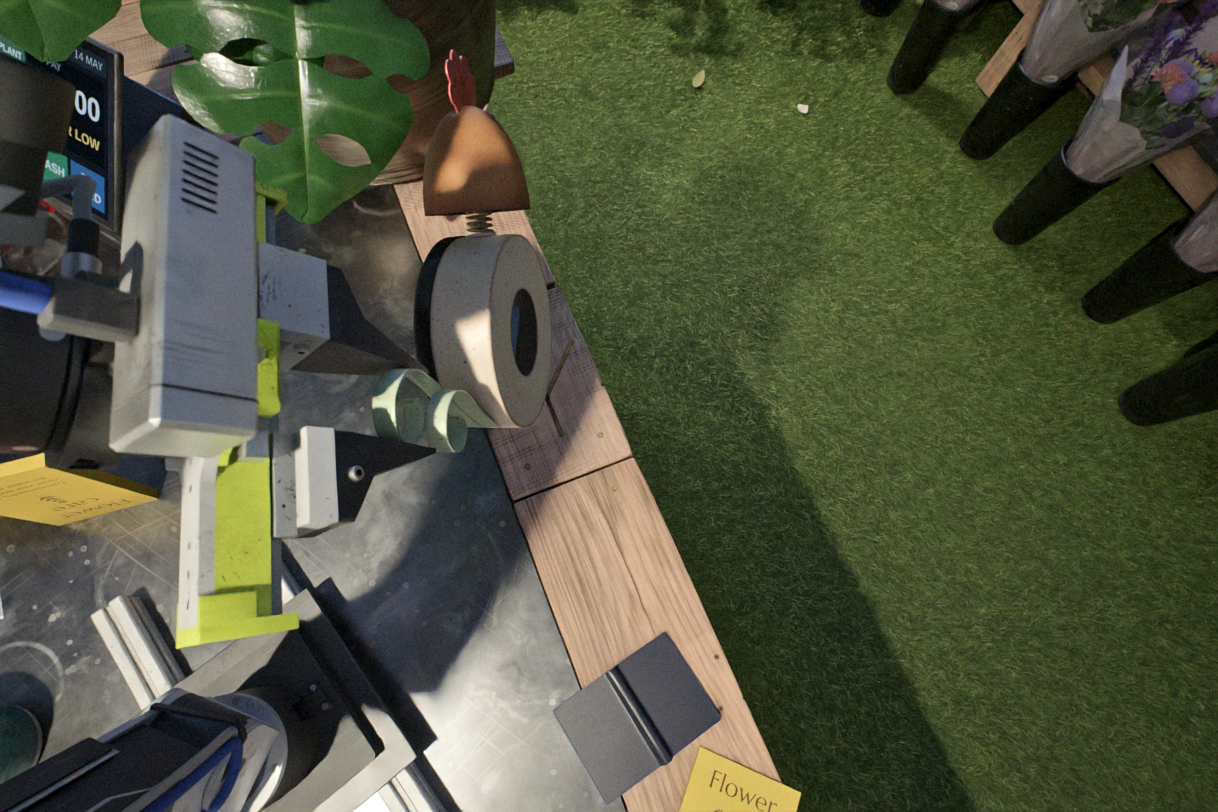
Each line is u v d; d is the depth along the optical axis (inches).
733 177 75.06
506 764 22.55
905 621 58.69
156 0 16.10
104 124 21.59
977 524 61.69
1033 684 56.94
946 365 67.75
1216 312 70.82
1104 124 55.98
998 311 70.36
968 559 60.68
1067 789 54.53
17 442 7.16
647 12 84.09
